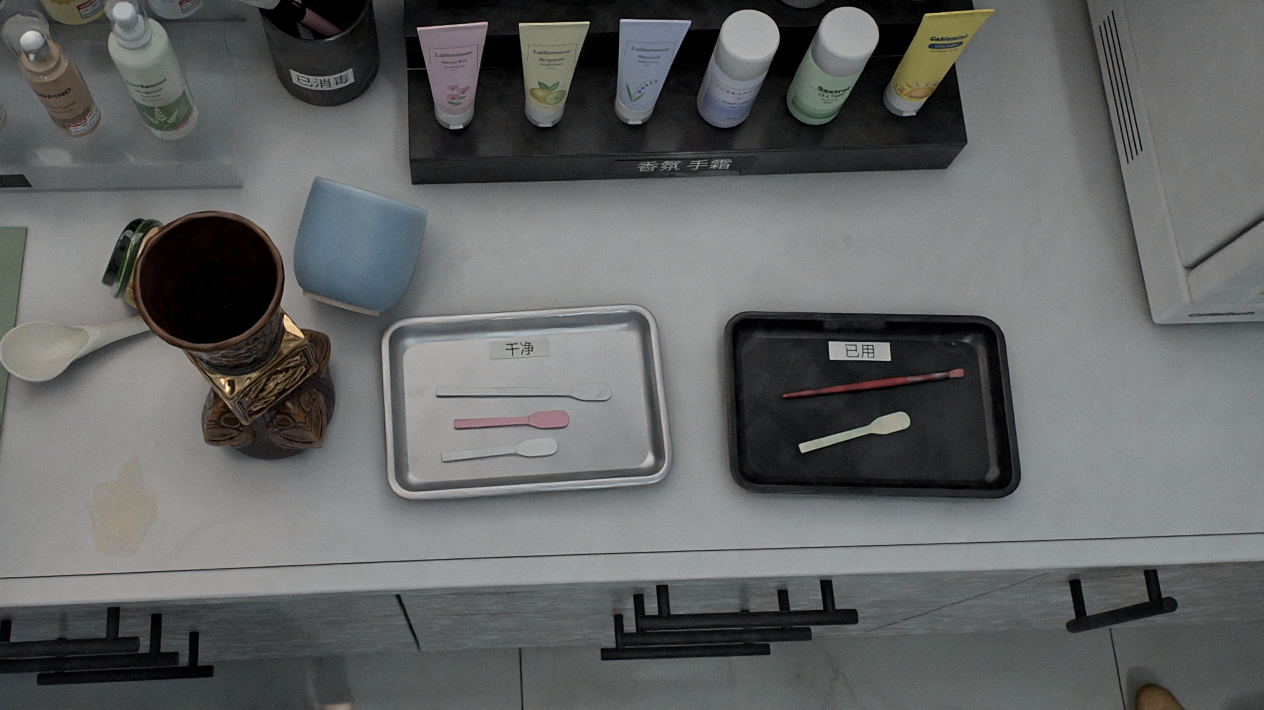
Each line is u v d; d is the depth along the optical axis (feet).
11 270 3.143
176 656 3.602
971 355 3.138
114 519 2.967
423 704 5.545
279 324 2.542
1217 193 2.866
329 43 3.030
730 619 3.221
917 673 5.642
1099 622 3.563
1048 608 4.496
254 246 2.362
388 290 2.952
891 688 5.619
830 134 3.160
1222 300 2.949
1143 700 5.505
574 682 5.589
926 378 3.093
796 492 2.972
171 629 4.051
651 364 3.077
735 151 3.147
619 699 5.573
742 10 2.892
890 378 3.093
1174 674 5.670
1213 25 2.861
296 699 5.538
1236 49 2.781
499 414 3.060
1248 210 2.756
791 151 3.162
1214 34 2.859
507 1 3.083
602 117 3.159
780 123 3.166
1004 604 4.313
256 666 5.576
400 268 2.953
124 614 3.626
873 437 3.067
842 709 5.586
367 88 3.321
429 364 3.094
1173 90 3.027
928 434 3.073
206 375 2.556
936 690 5.622
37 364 3.014
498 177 3.228
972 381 3.117
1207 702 5.637
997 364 3.093
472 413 3.059
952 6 3.109
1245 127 2.758
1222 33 2.829
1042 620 4.930
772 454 3.048
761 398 3.090
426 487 2.992
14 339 3.008
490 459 3.025
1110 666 5.674
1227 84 2.817
